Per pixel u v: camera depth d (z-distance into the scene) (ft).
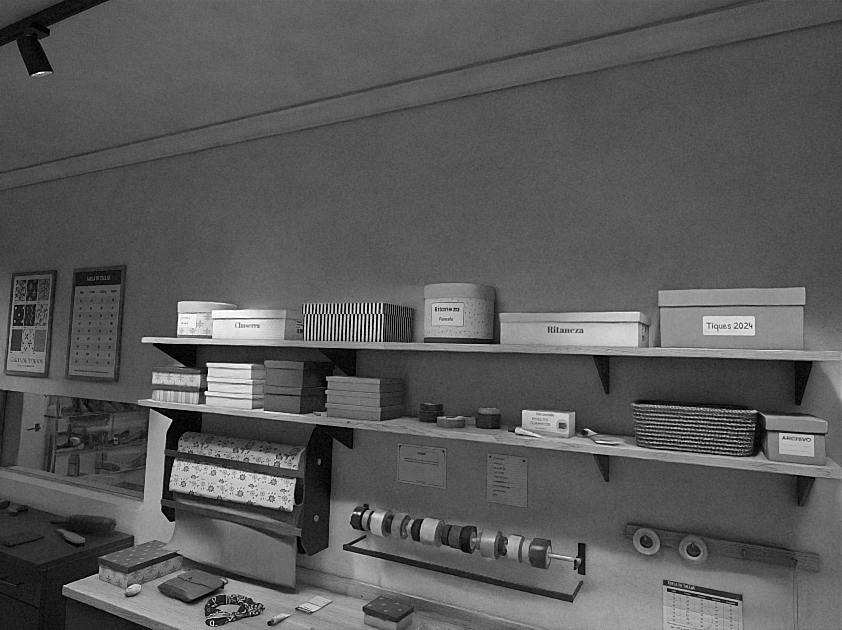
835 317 5.132
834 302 5.145
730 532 5.370
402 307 6.828
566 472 6.125
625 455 5.039
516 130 6.734
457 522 6.660
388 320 6.534
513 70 6.686
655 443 5.012
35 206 11.473
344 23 6.050
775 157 5.460
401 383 6.919
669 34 5.885
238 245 8.714
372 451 7.284
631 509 5.791
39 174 11.315
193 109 8.359
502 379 6.552
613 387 5.974
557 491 6.153
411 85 7.277
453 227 7.015
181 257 9.298
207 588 7.033
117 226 10.162
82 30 6.338
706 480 5.500
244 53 6.728
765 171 5.489
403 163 7.437
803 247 5.291
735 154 5.623
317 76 7.239
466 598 6.530
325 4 5.728
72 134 9.506
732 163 5.629
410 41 6.361
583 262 6.232
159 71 7.232
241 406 7.384
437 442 6.868
